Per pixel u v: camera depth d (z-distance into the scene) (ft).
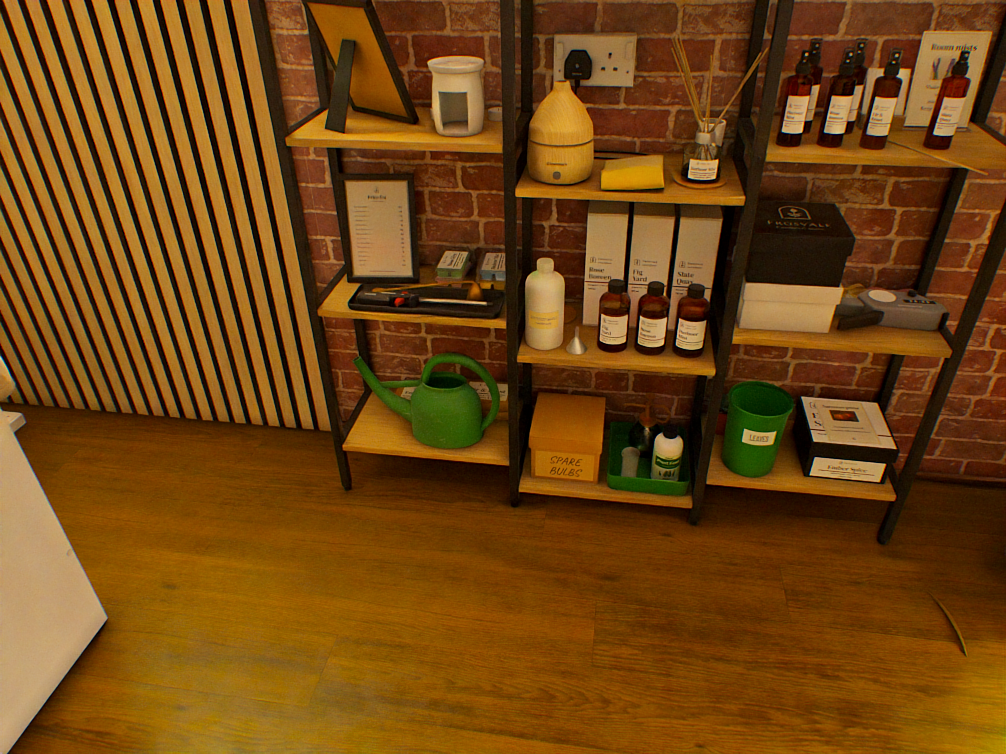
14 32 4.745
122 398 6.392
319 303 4.746
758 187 3.834
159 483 5.709
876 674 4.227
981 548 5.023
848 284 4.871
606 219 4.537
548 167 4.011
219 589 4.819
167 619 4.624
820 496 5.478
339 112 4.138
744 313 4.372
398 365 5.838
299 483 5.685
